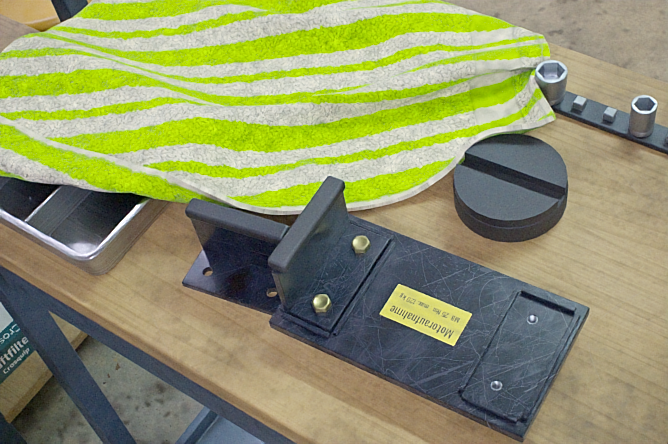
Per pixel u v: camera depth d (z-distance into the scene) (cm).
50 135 93.0
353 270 80.0
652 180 84.8
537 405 71.8
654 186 84.4
